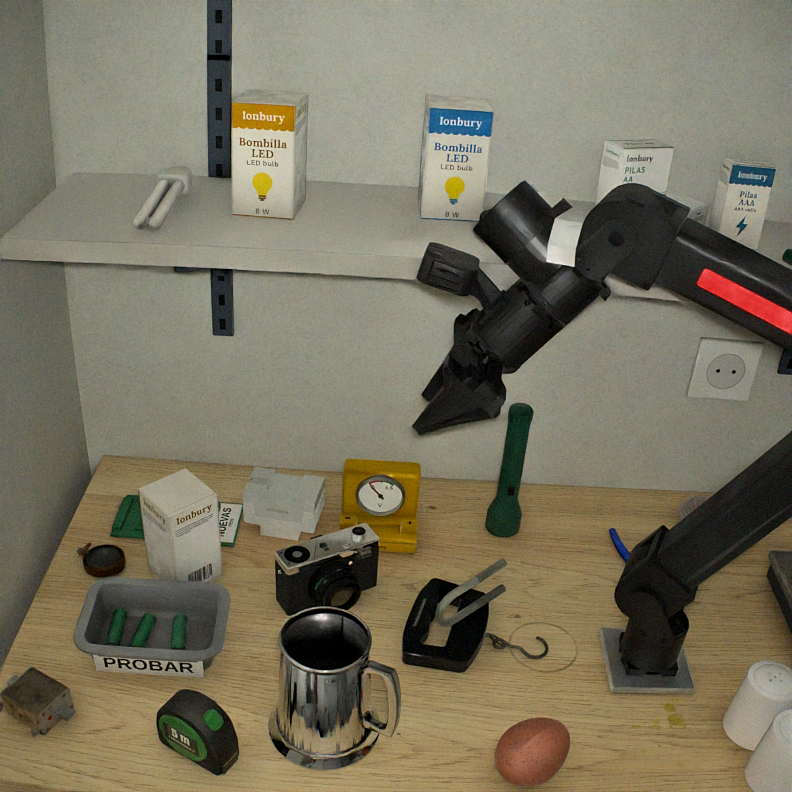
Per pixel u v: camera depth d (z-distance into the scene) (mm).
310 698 745
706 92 918
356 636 796
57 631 895
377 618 954
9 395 903
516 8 880
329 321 1072
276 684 864
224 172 971
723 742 825
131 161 971
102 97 932
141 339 1088
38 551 1006
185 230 831
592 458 1168
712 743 823
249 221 859
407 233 855
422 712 846
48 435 1026
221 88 921
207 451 1173
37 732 770
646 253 691
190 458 1179
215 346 1092
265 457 1176
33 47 872
